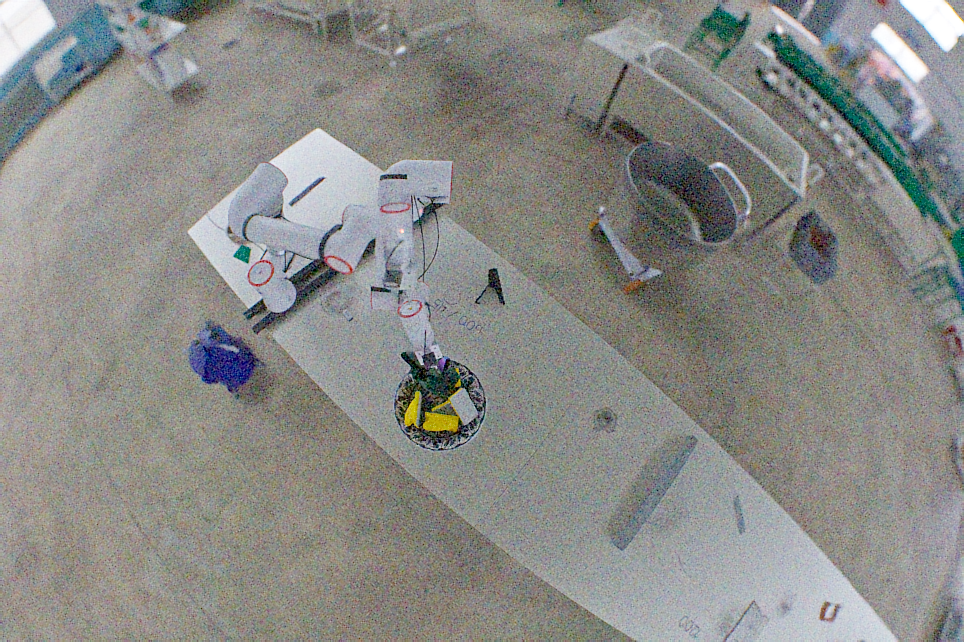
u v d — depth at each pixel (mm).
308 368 1372
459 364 1377
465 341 1482
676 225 2407
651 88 2345
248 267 1470
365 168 1706
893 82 6389
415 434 1301
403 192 1061
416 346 1137
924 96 6649
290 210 1584
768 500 1414
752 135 2475
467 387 1392
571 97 2924
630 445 1428
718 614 1220
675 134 2535
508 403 1426
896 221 3306
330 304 1463
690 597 1242
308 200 1611
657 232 1860
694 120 2312
